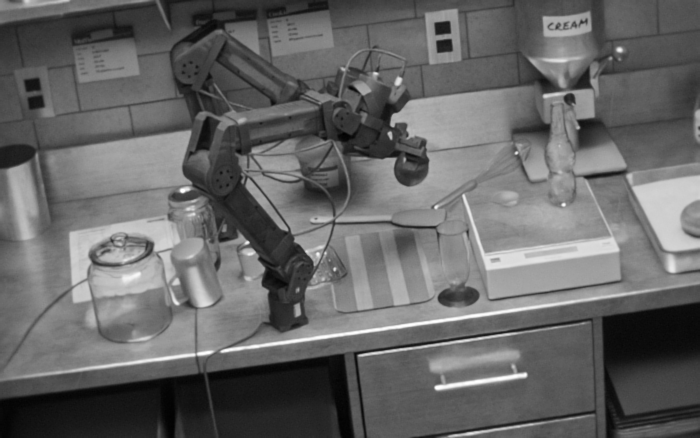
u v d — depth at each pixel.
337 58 3.494
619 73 3.534
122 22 3.418
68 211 3.508
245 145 2.800
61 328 3.077
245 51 3.162
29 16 3.069
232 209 2.826
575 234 3.036
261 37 3.459
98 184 3.539
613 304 2.978
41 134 3.509
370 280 3.105
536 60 3.316
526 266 2.975
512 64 3.533
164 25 3.429
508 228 3.084
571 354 3.017
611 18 3.507
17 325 3.103
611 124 3.582
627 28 3.520
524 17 3.289
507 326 2.978
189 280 3.056
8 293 3.218
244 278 3.172
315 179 3.440
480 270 3.077
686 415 3.224
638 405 3.271
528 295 3.004
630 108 3.570
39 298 3.187
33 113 3.482
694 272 3.009
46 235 3.421
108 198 3.543
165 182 3.551
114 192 3.551
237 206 2.830
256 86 3.192
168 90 3.492
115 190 3.549
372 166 3.541
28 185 3.373
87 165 3.518
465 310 2.982
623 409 3.265
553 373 3.031
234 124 2.755
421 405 3.035
